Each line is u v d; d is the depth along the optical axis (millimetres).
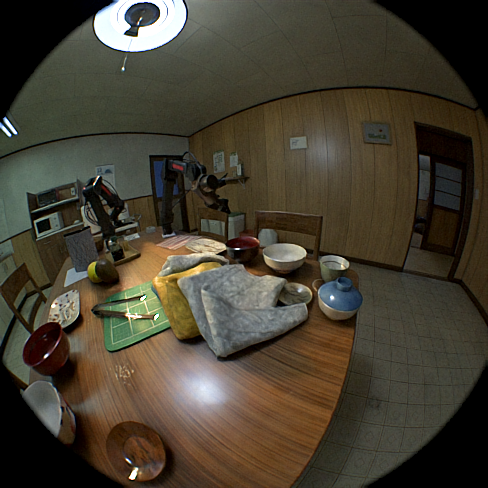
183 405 120
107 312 260
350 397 435
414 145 880
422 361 379
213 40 583
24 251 772
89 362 132
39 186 900
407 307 871
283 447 67
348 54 546
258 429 94
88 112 903
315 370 163
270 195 2389
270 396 137
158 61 683
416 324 667
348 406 390
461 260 690
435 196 1434
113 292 345
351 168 1533
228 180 2787
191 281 265
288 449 63
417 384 273
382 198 1392
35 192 855
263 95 1644
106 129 1549
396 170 1162
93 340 179
